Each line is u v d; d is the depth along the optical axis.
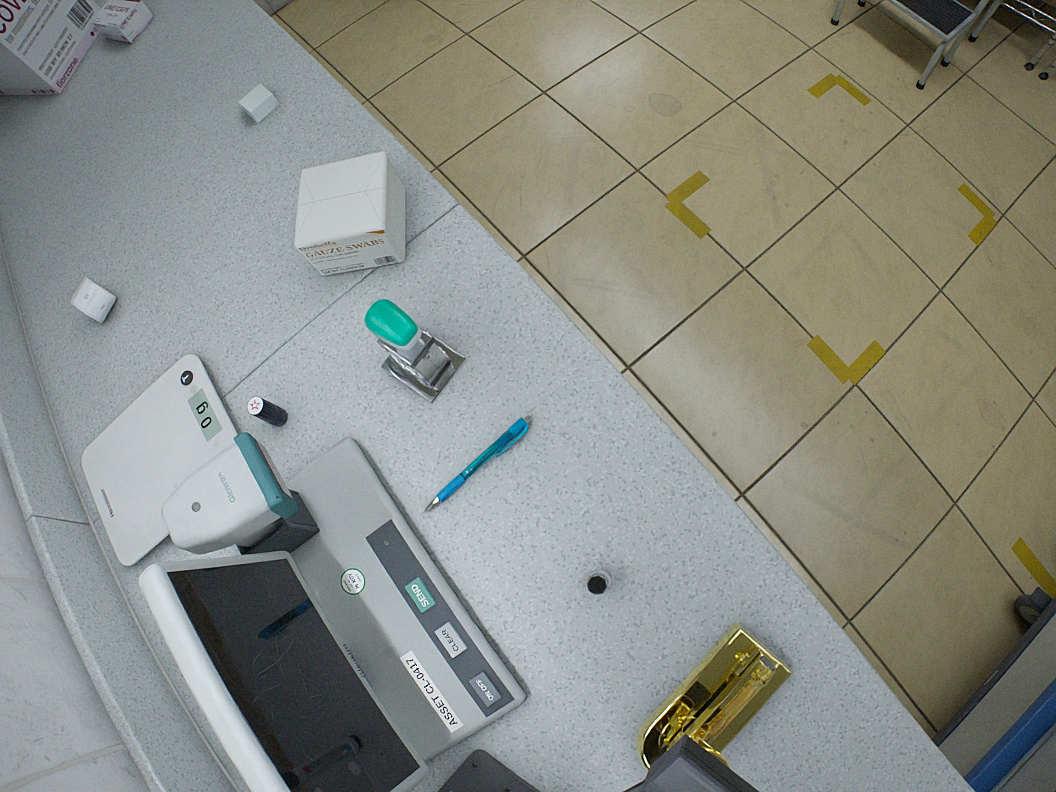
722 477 1.436
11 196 0.844
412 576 0.560
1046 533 1.253
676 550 0.555
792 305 1.522
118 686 0.505
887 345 1.456
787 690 0.504
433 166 1.787
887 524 1.342
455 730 0.516
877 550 1.330
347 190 0.622
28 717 0.409
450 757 0.530
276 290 0.690
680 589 0.545
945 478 1.343
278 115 0.770
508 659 0.549
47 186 0.830
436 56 1.918
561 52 1.849
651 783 0.270
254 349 0.673
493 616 0.562
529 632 0.553
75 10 0.875
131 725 0.482
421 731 0.520
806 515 1.381
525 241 1.673
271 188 0.734
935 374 1.416
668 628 0.537
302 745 0.350
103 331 0.720
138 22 0.887
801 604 0.524
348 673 0.445
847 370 1.456
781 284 1.541
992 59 1.647
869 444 1.400
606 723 0.521
